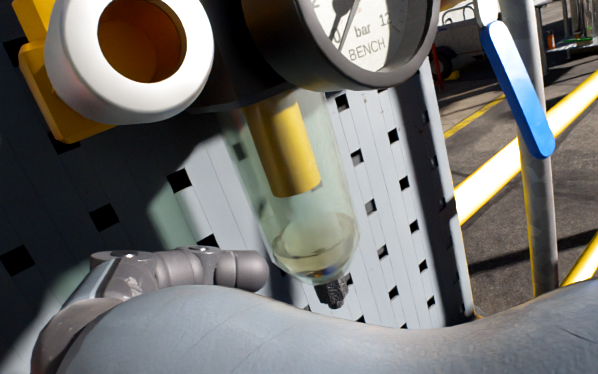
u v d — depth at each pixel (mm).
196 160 195
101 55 55
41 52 97
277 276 231
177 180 210
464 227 2026
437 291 331
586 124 2699
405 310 308
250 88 120
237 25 115
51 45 54
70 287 167
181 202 193
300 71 98
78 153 163
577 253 1581
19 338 156
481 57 6097
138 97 59
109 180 172
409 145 289
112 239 175
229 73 117
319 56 86
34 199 155
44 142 156
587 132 2578
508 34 192
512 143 656
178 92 62
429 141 303
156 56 76
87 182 167
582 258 951
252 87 120
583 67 4007
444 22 7676
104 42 71
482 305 1498
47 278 161
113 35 72
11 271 169
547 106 3272
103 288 66
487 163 616
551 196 300
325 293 177
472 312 371
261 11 91
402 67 100
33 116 152
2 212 149
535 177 295
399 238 293
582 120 2783
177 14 61
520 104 187
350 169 257
